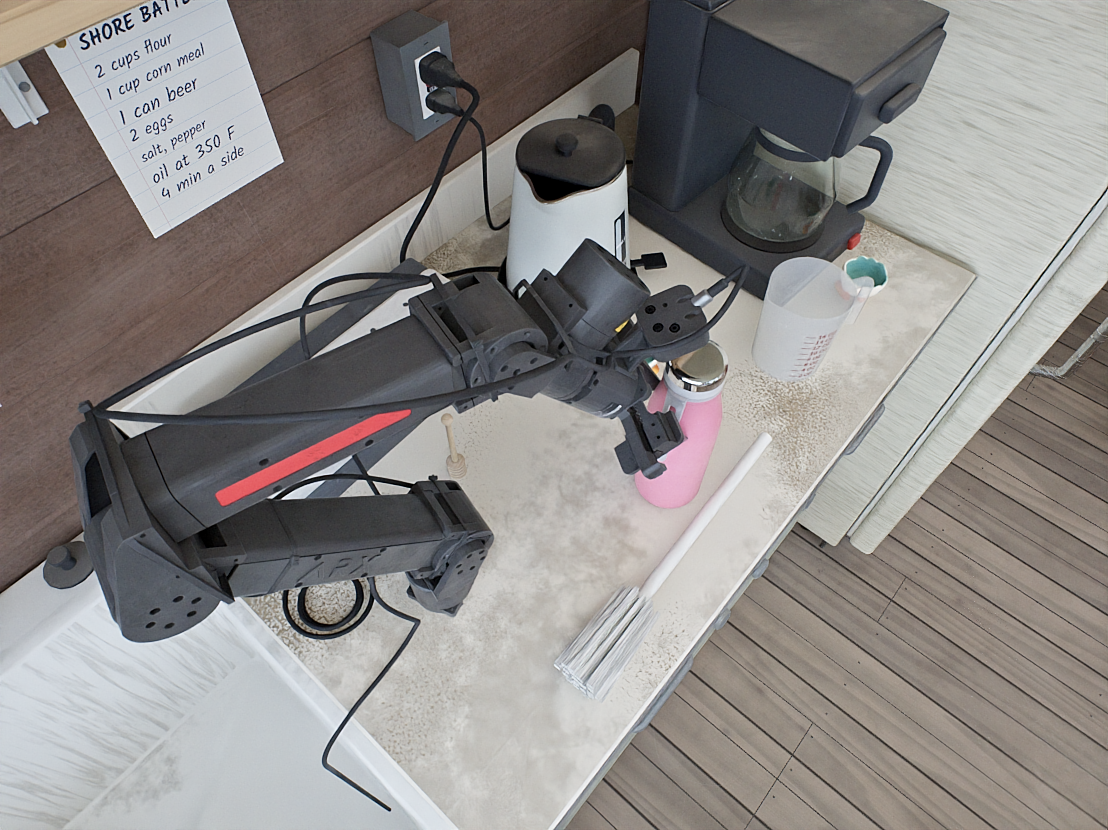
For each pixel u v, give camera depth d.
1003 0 0.811
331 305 0.465
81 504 0.450
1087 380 2.021
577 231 0.817
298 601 0.743
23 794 0.866
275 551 0.505
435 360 0.465
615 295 0.521
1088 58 0.793
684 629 0.738
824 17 0.777
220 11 0.645
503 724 0.689
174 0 0.612
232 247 0.792
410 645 0.729
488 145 1.023
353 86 0.796
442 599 0.715
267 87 0.720
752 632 1.640
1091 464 1.876
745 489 0.824
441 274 0.994
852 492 1.516
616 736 0.683
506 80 0.977
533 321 0.498
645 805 1.452
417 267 0.916
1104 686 1.577
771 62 0.760
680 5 0.800
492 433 0.865
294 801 0.973
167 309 0.775
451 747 0.678
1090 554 1.742
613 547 0.786
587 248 0.525
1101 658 1.609
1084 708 1.552
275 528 0.518
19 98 0.556
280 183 0.793
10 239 0.620
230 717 1.031
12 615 0.787
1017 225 0.953
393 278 0.516
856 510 1.544
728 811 1.447
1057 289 0.971
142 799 0.975
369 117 0.836
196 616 0.468
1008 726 1.533
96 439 0.410
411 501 0.637
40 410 0.725
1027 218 0.939
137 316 0.750
